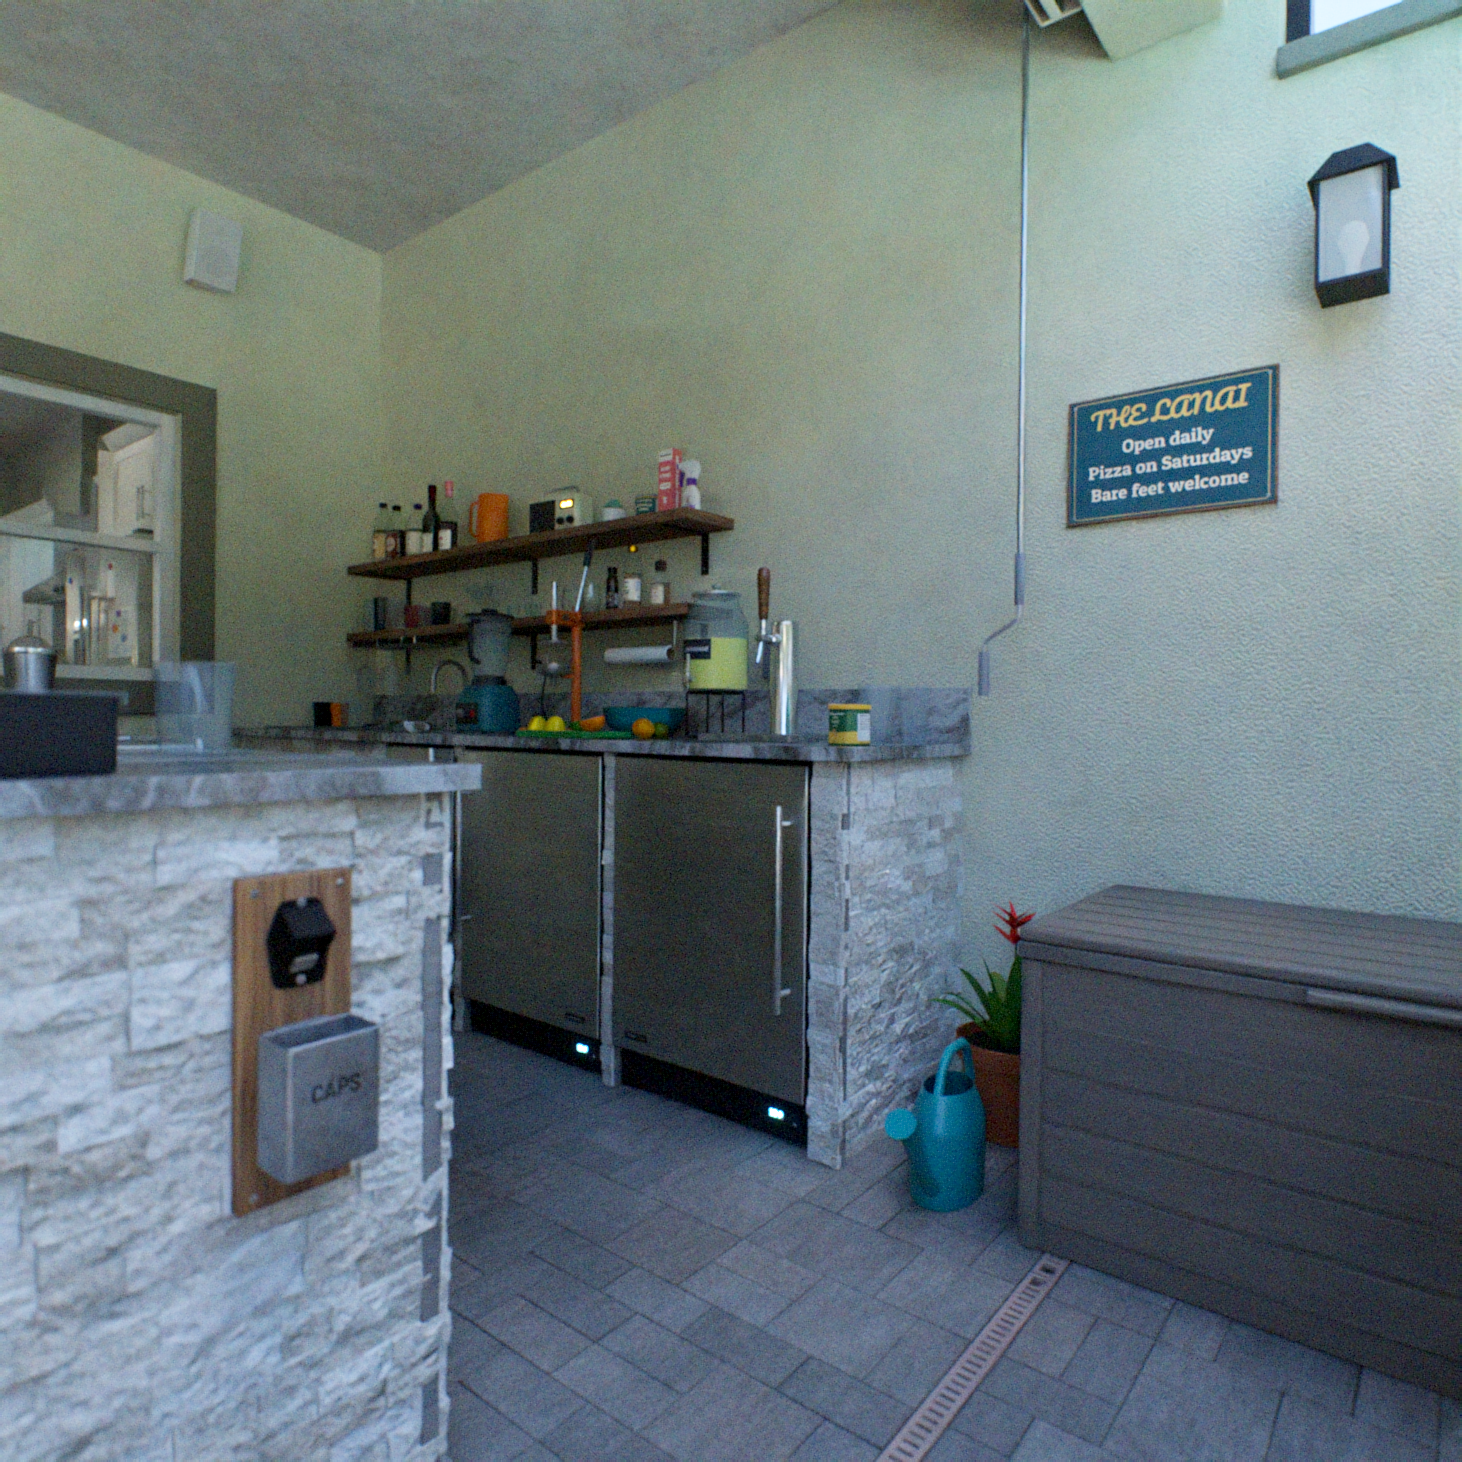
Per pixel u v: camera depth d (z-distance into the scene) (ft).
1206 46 6.998
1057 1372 4.592
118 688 11.286
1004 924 7.995
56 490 23.452
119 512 15.516
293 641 13.111
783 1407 4.340
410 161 11.677
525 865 8.772
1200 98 7.026
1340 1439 4.162
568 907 8.398
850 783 6.748
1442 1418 4.294
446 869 3.689
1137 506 7.273
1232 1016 4.999
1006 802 7.984
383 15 9.221
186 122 10.923
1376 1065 4.598
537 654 11.817
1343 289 6.144
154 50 9.725
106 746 2.899
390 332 13.925
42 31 9.452
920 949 7.604
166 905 2.921
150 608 13.416
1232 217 6.893
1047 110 7.755
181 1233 2.940
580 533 10.208
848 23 8.959
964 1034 7.550
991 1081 6.998
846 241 8.975
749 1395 4.416
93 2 9.061
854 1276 5.381
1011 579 7.956
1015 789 7.934
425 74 10.077
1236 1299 4.983
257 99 10.505
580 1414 4.283
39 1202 2.662
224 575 12.371
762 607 7.971
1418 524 6.201
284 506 12.982
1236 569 6.883
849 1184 6.447
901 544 8.609
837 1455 4.059
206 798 2.931
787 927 6.899
